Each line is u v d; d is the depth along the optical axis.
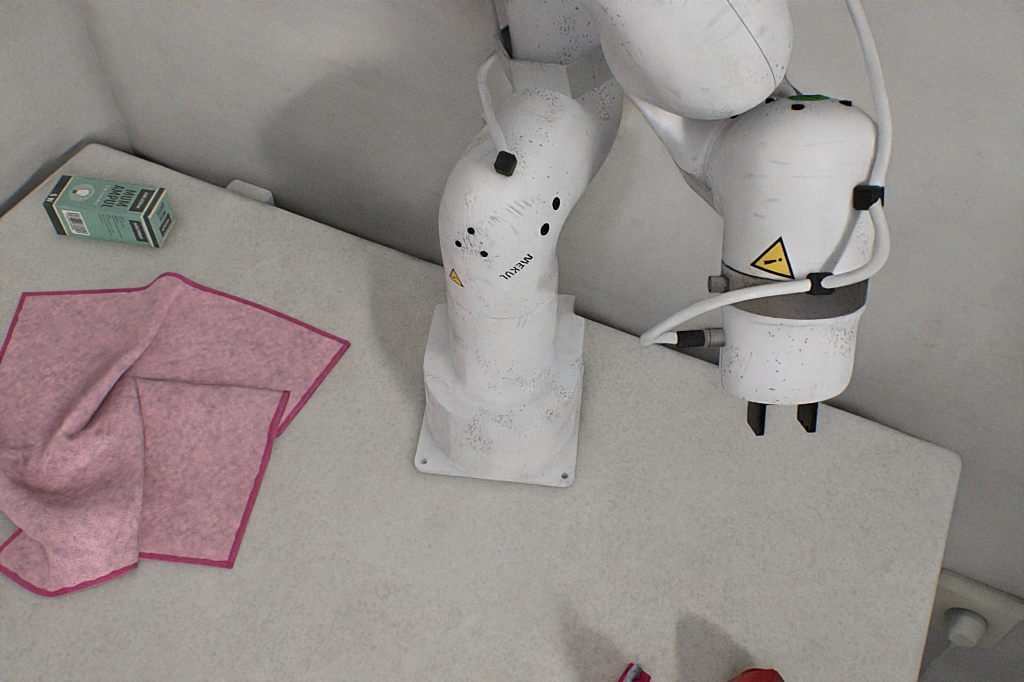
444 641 0.696
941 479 0.786
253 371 0.847
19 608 0.711
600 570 0.732
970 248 0.755
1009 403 0.848
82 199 0.927
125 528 0.736
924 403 0.892
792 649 0.695
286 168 1.064
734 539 0.750
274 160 1.063
